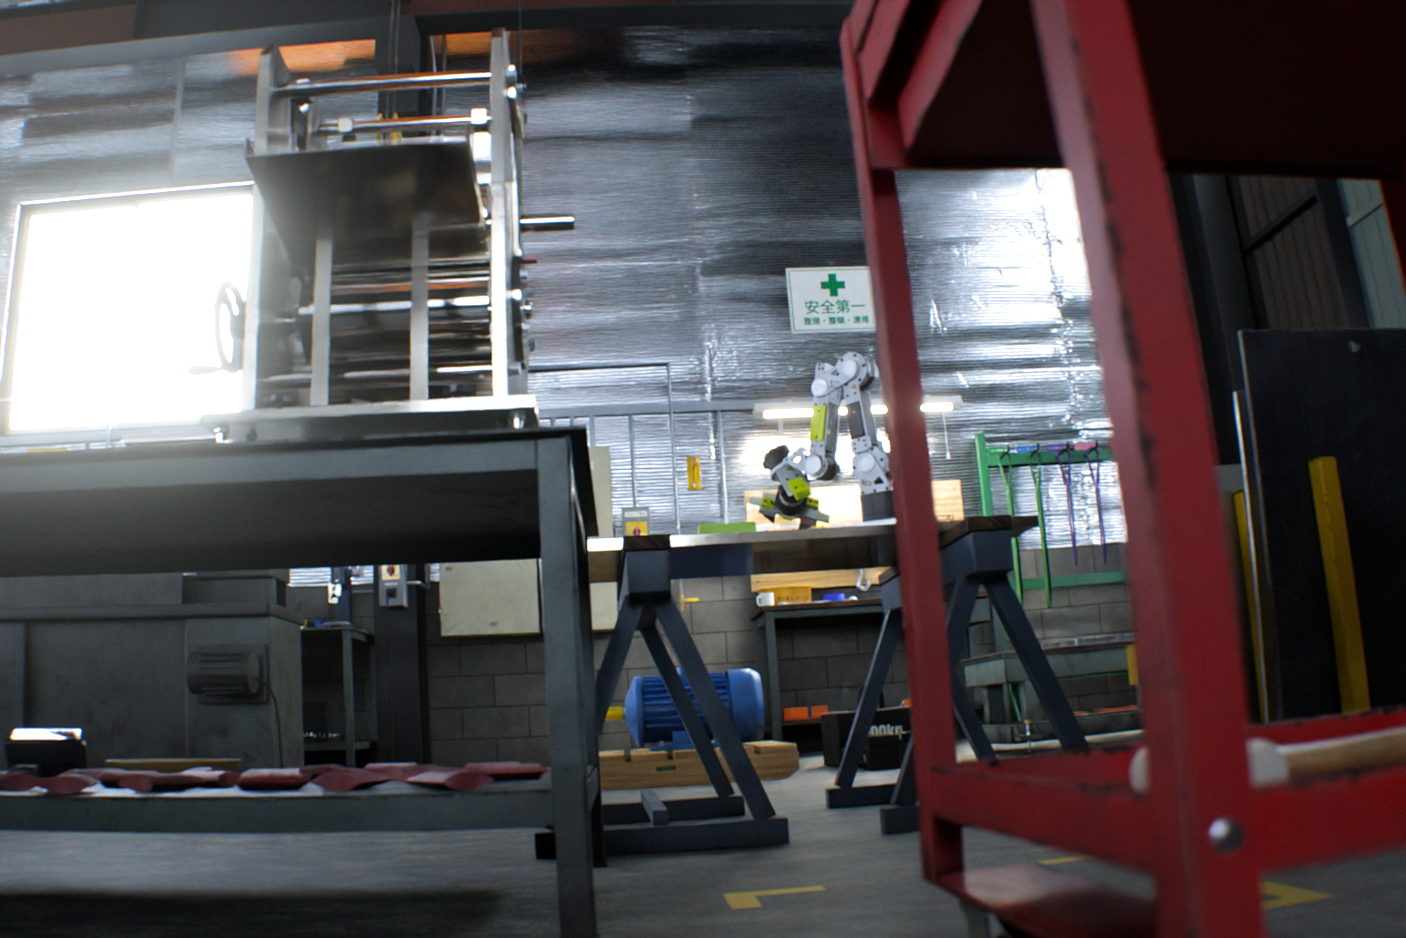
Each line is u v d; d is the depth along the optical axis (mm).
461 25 7599
